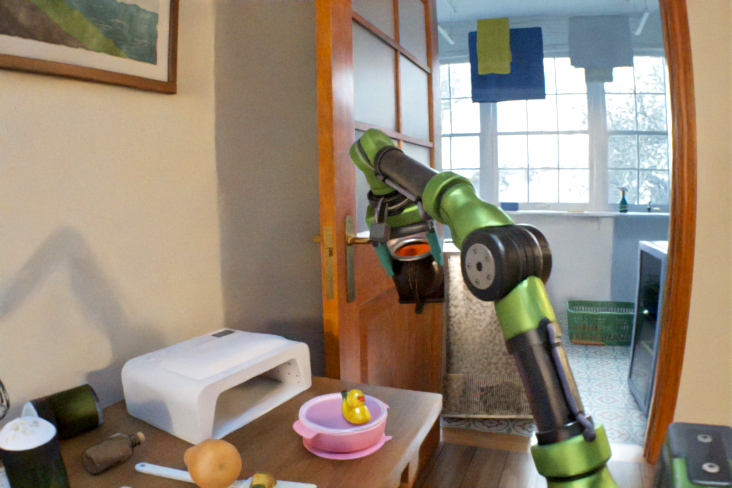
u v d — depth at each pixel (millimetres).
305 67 1434
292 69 1367
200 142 1035
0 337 618
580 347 3260
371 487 576
